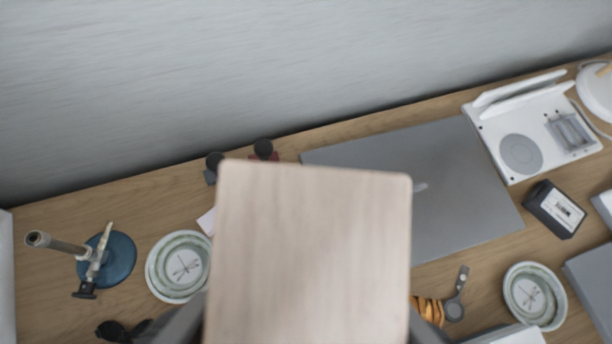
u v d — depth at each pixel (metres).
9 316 0.399
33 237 0.311
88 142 0.421
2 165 0.404
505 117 0.588
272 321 0.067
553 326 0.448
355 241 0.071
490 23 0.484
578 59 0.739
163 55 0.335
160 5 0.284
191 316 0.074
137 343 0.069
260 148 0.462
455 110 0.602
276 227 0.069
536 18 0.515
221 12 0.312
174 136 0.477
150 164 0.526
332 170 0.073
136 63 0.332
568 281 0.499
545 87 0.625
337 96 0.530
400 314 0.071
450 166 0.530
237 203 0.069
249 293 0.067
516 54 0.609
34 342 0.401
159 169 0.504
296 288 0.068
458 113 0.600
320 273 0.069
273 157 0.509
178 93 0.396
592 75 0.646
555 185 0.537
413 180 0.514
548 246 0.518
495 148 0.560
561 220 0.513
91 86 0.339
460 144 0.549
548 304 0.472
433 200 0.505
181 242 0.455
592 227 0.538
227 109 0.461
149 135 0.453
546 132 0.584
